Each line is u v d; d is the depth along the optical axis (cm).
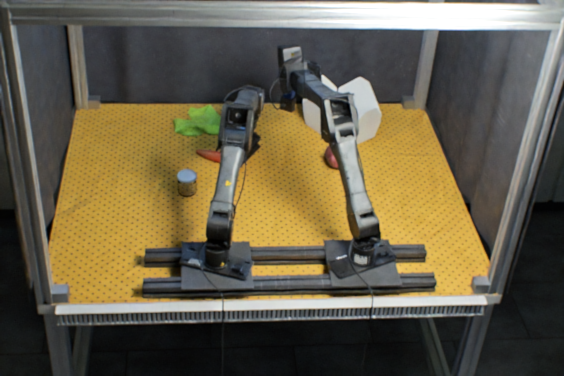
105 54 288.3
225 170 225.5
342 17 177.2
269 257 231.6
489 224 243.7
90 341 280.9
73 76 285.3
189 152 275.8
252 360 303.3
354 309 223.7
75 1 172.3
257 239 242.5
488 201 242.8
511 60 223.1
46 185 237.4
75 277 226.1
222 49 290.0
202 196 257.4
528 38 213.0
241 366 300.8
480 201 248.1
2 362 296.7
